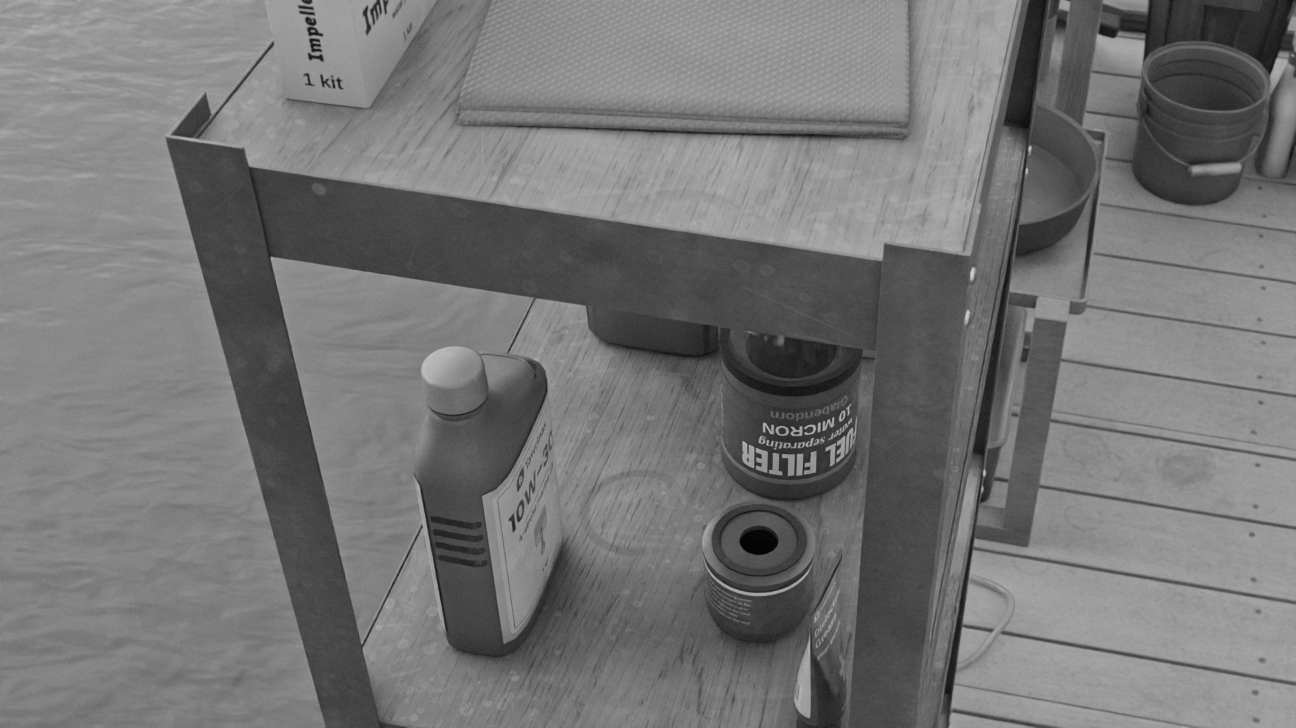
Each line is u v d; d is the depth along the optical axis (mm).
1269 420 2530
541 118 774
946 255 700
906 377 750
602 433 1204
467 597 1019
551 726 1023
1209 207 2907
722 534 1051
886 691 900
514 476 980
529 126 776
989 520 2328
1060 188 2276
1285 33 3030
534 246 745
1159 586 2290
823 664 961
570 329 1284
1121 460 2461
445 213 742
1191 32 2974
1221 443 2492
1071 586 2285
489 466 953
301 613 959
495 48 810
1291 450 2485
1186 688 2168
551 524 1074
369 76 777
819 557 1126
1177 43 2912
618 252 737
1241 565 2321
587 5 839
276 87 793
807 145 772
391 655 1058
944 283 710
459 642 1052
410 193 739
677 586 1104
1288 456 2477
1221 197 2912
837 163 762
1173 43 3013
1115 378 2587
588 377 1246
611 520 1145
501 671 1051
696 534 1138
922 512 804
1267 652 2213
